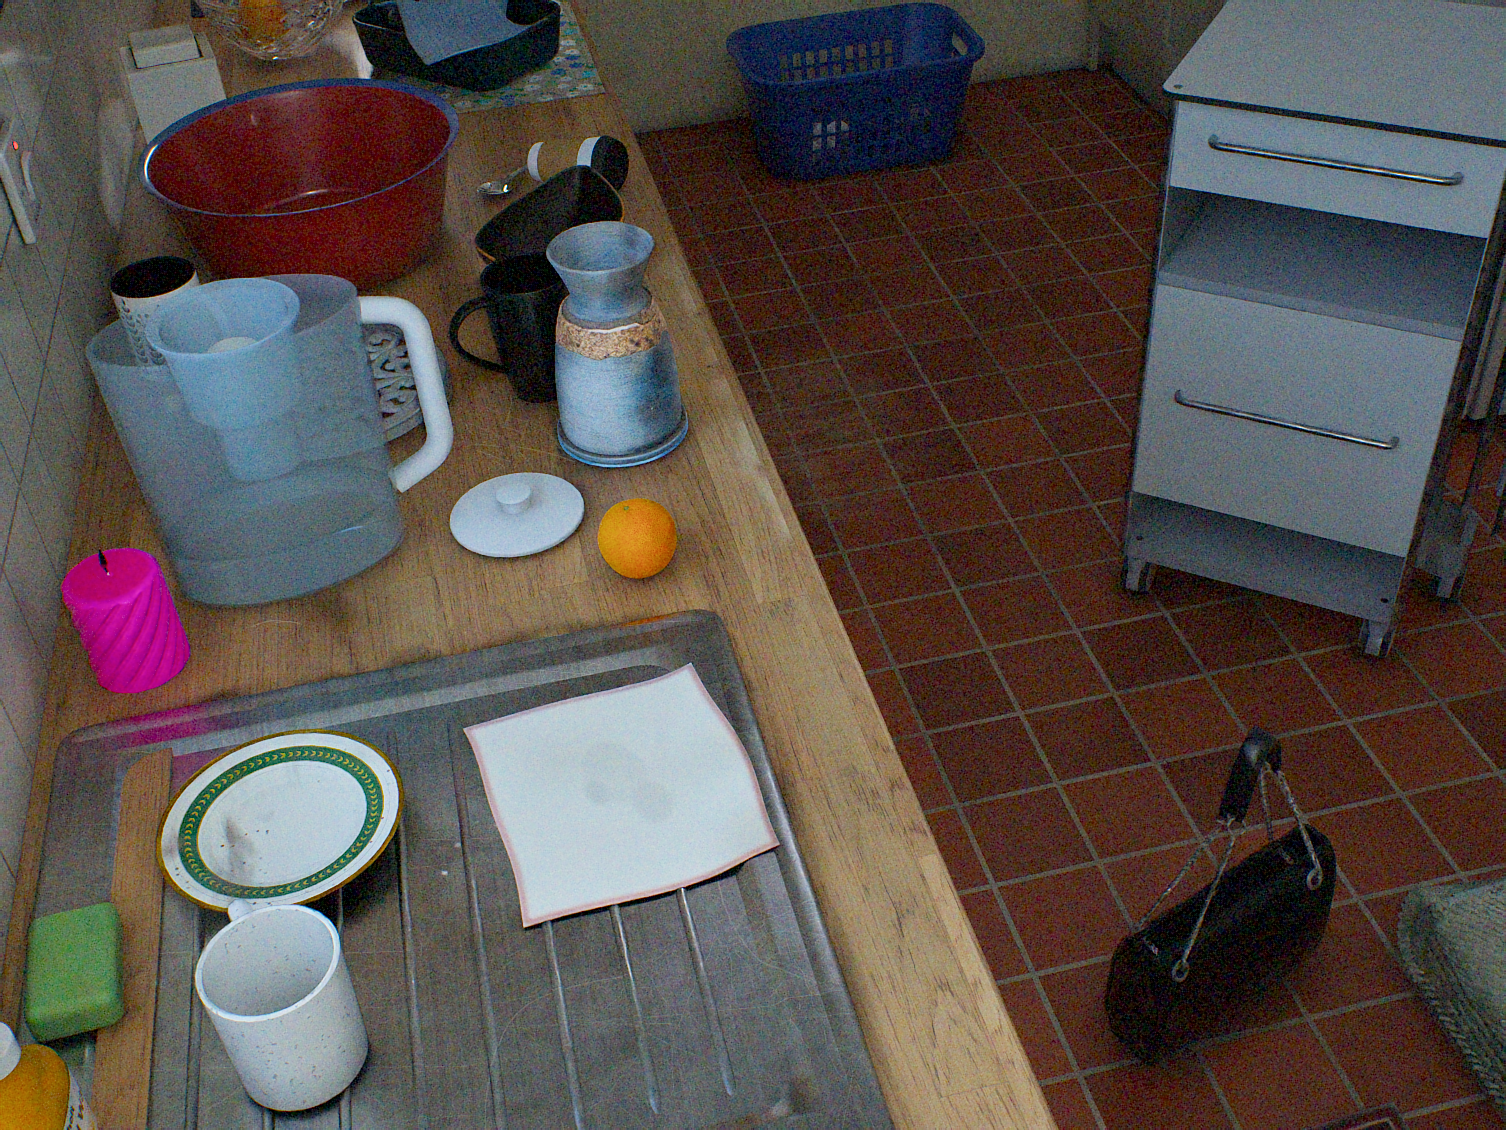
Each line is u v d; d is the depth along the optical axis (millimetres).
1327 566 2513
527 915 1063
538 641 1267
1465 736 2376
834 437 3060
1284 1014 2026
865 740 1170
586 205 1755
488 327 1656
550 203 1755
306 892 1070
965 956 1018
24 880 1110
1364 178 2063
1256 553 2547
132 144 2049
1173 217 2268
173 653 1254
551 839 1113
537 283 1530
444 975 1033
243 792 1156
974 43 3840
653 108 4141
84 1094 972
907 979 1007
